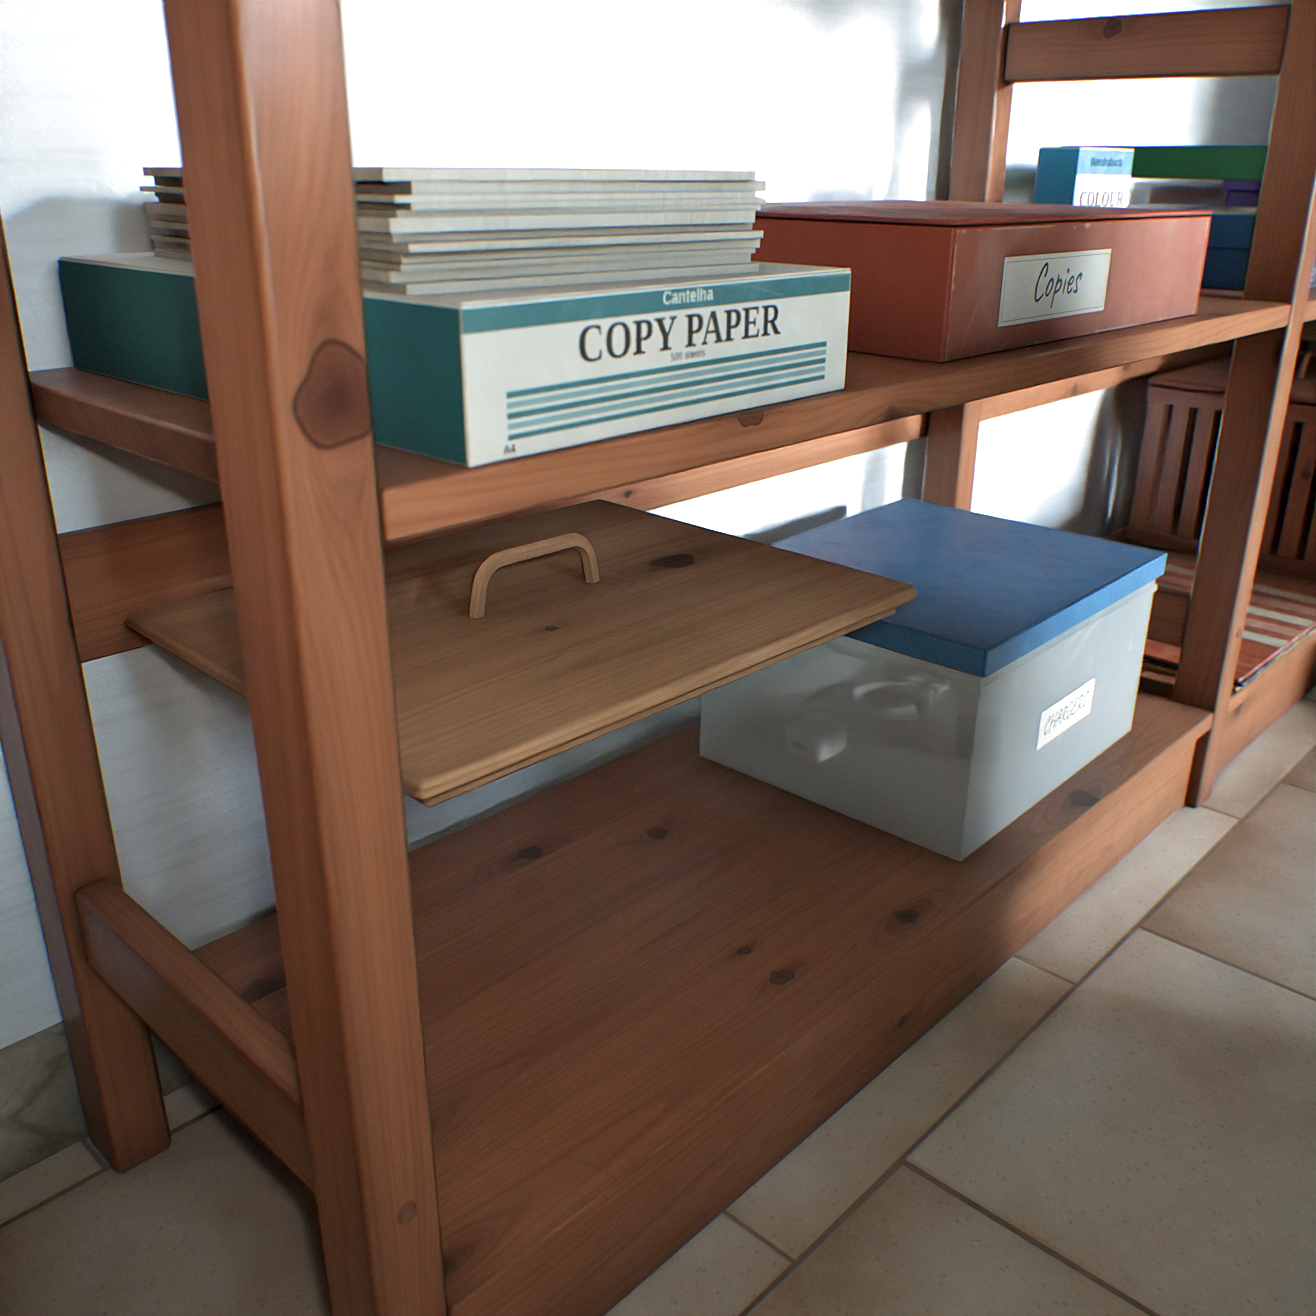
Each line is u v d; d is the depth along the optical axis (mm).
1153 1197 686
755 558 708
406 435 414
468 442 393
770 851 843
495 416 398
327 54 319
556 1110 610
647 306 437
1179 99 1451
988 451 1330
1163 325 789
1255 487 994
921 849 847
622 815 888
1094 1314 615
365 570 371
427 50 708
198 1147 716
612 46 807
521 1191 561
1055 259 678
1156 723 1043
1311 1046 806
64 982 656
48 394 537
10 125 561
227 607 623
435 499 386
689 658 563
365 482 363
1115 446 1576
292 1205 677
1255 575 1430
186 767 717
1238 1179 698
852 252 637
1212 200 1601
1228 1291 627
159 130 610
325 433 349
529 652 569
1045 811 899
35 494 559
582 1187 563
